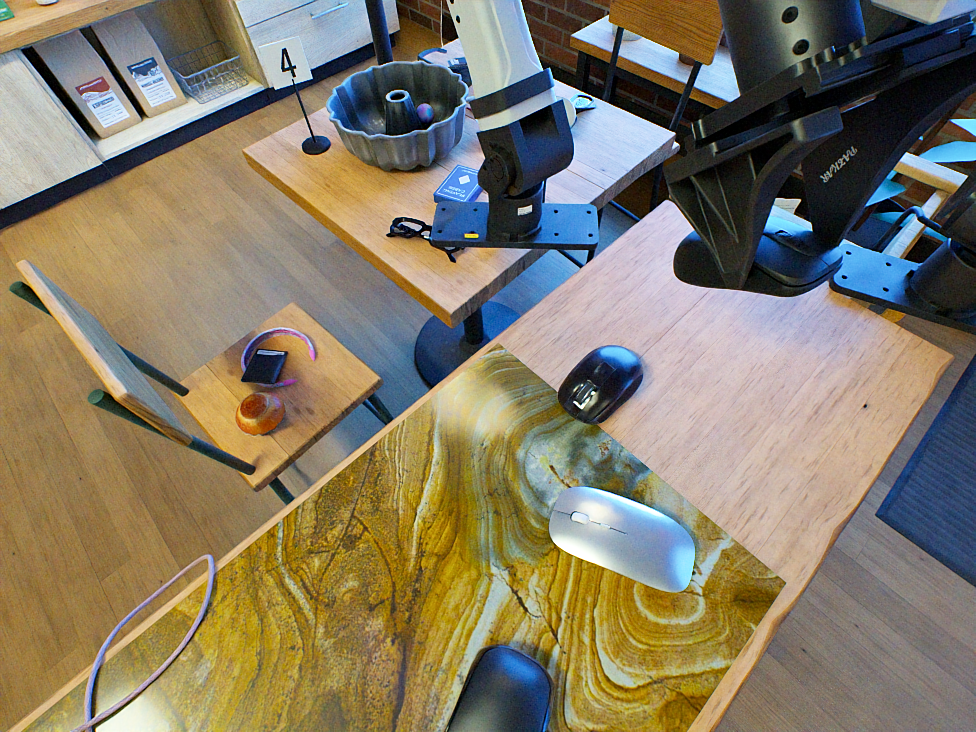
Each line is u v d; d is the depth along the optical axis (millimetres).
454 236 577
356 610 371
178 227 1962
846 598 1157
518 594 373
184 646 360
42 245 1933
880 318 503
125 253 1891
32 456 1435
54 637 1173
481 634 359
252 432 910
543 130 463
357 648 357
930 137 1219
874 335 492
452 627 362
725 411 452
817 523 395
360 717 335
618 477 420
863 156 268
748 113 242
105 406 594
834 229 299
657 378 474
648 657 348
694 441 438
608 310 522
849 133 272
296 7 2194
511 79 431
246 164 2174
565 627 360
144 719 339
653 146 935
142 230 1960
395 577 383
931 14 152
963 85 217
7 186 1874
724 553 383
